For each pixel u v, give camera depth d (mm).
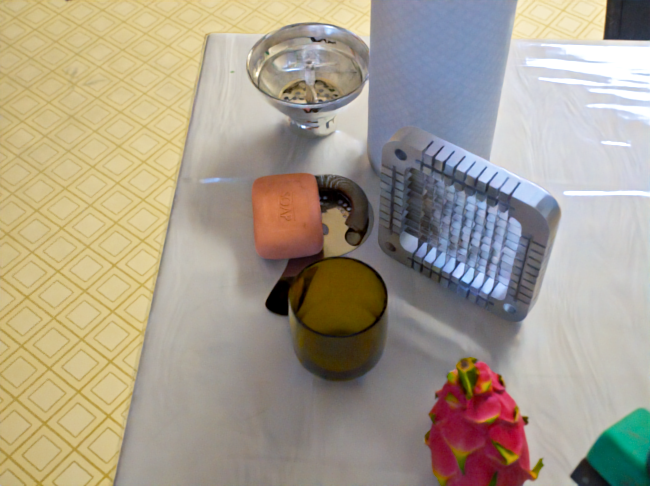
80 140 1961
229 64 985
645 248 817
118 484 681
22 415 1542
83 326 1655
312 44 915
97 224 1809
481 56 732
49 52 2150
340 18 2217
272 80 904
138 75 2093
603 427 705
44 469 1479
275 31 896
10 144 1956
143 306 1682
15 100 2045
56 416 1540
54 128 1986
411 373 738
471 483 618
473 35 710
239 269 808
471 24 701
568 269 803
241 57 992
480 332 762
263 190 828
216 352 753
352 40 895
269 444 700
